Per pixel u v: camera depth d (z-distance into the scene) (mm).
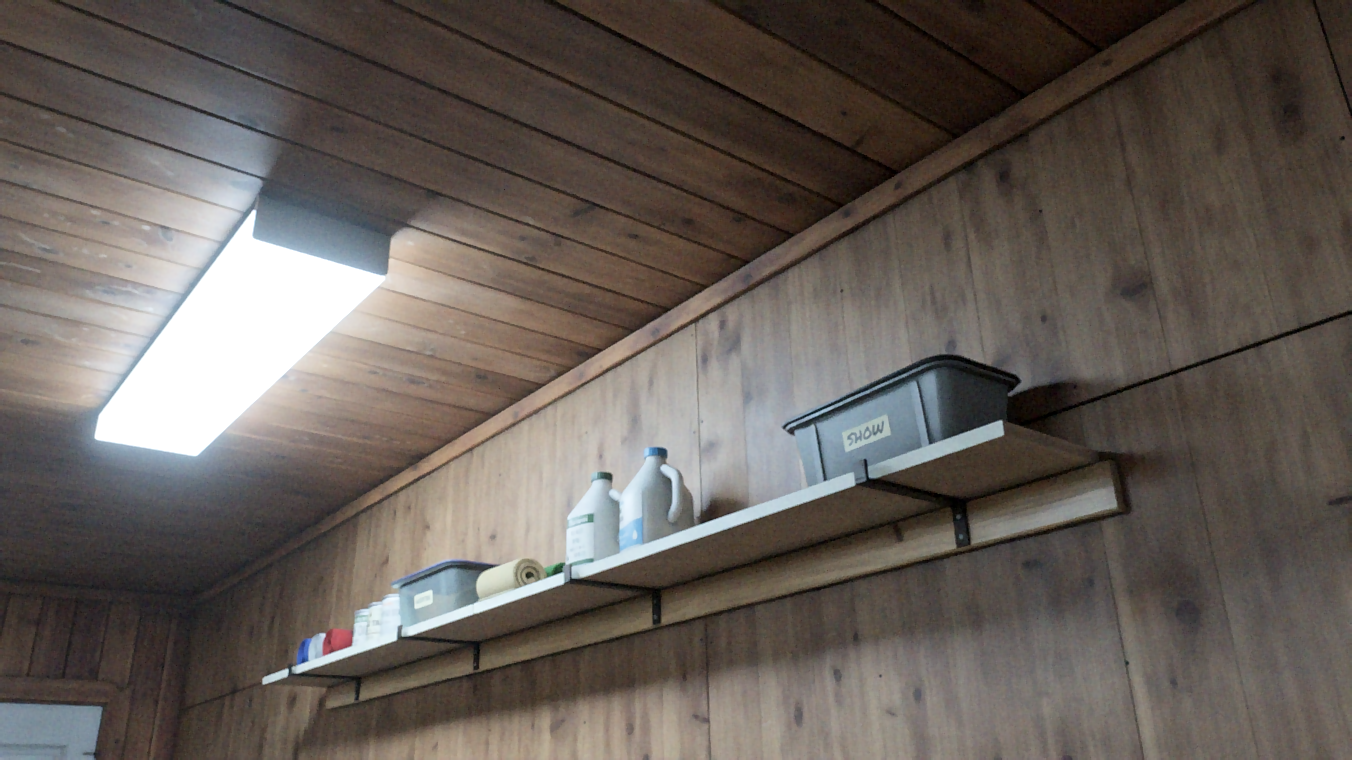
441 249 1995
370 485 3348
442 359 2468
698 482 2069
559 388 2555
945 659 1520
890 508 1563
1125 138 1475
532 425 2658
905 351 1713
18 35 1434
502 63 1514
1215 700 1213
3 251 1958
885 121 1665
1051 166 1564
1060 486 1412
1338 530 1152
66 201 1810
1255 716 1176
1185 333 1341
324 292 1966
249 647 4064
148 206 1832
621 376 2379
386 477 3276
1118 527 1354
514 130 1661
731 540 1715
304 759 3367
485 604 2204
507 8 1412
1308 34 1301
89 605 4566
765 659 1812
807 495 1516
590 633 2214
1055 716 1366
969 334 1616
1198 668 1236
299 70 1516
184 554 4103
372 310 2221
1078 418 1435
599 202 1859
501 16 1426
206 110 1594
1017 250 1579
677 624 2023
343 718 3193
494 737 2467
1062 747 1349
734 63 1527
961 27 1471
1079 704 1343
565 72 1536
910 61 1534
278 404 2695
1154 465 1334
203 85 1540
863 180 1818
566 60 1512
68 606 4516
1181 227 1378
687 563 1860
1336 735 1110
